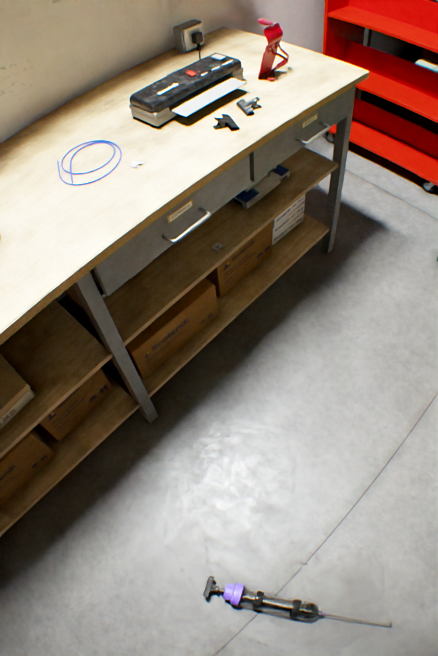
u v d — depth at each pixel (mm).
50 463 1432
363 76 1285
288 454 1559
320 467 1524
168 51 1447
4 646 1224
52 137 1193
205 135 1121
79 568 1385
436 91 1907
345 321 1829
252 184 1504
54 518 1483
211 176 1055
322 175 1572
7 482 1314
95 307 1068
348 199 2209
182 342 1619
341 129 1486
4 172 1127
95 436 1476
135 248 1028
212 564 1376
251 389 1703
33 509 1503
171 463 1573
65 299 1794
